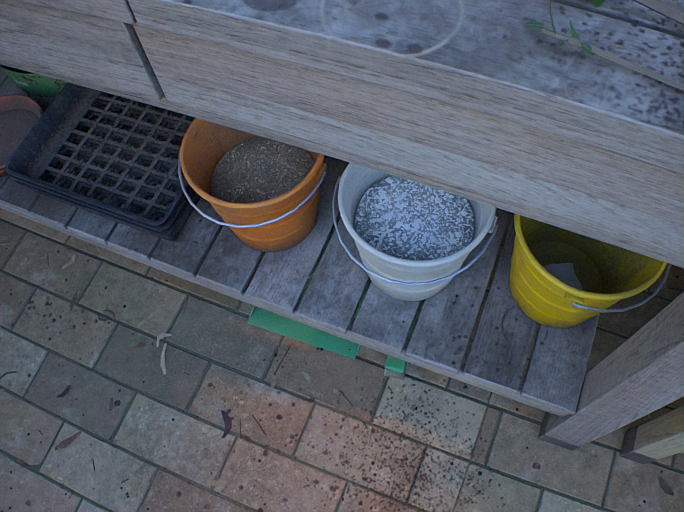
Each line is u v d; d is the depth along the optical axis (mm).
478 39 342
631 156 335
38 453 1110
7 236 1335
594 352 1145
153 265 1080
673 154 320
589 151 378
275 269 995
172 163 1057
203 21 378
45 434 1126
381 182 904
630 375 673
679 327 568
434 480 1056
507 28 345
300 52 370
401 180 904
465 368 903
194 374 1167
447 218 872
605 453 1058
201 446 1104
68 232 1119
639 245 449
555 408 881
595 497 1025
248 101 481
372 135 457
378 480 1062
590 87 322
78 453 1106
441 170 463
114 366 1183
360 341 990
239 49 425
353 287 973
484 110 353
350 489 1057
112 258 1295
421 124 423
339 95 429
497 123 390
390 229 867
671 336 582
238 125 526
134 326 1222
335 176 1071
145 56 481
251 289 981
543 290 801
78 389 1164
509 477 1052
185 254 1016
